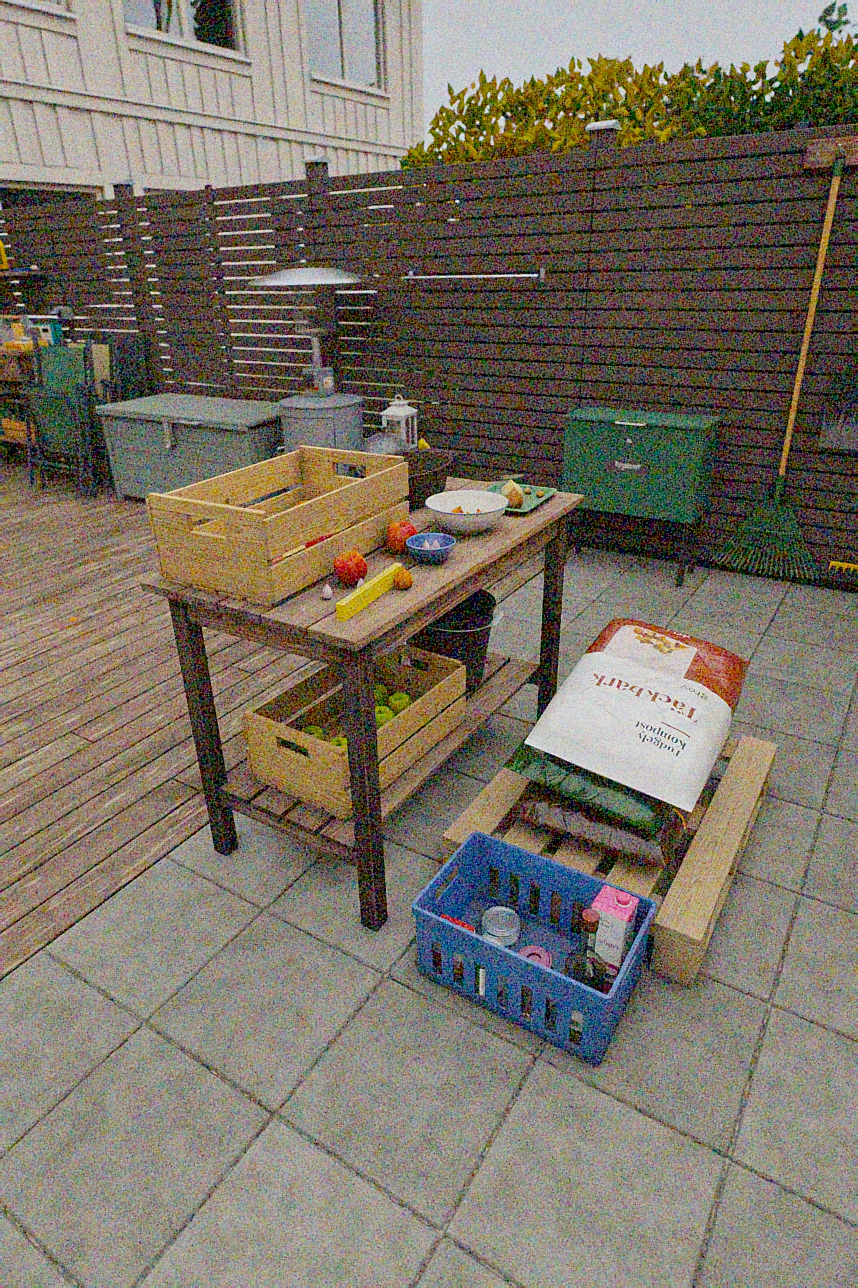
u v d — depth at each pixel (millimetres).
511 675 2330
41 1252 1187
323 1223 1210
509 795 1940
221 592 1548
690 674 1796
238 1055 1471
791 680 2696
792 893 1804
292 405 3923
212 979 1629
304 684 1977
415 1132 1333
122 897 1849
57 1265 1173
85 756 2389
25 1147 1327
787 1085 1391
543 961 1477
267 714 1886
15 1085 1428
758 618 3157
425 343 4001
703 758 1598
